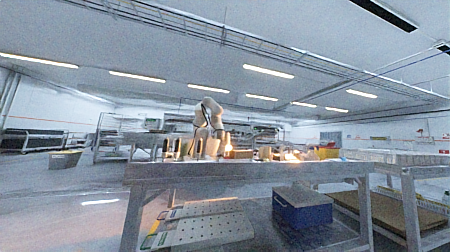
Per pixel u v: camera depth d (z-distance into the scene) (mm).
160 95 4483
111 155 2672
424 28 1561
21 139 3125
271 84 3368
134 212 382
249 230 659
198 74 3036
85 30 1879
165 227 694
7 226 830
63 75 3508
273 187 987
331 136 11164
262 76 2966
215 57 2352
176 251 545
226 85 3590
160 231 664
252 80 3197
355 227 1007
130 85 3987
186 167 421
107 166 2363
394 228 791
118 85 4042
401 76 2460
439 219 901
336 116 6380
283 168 534
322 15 1469
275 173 520
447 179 2783
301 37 1795
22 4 1531
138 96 4273
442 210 1040
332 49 1993
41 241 734
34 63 2933
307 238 670
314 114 6724
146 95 4319
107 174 1927
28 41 2189
